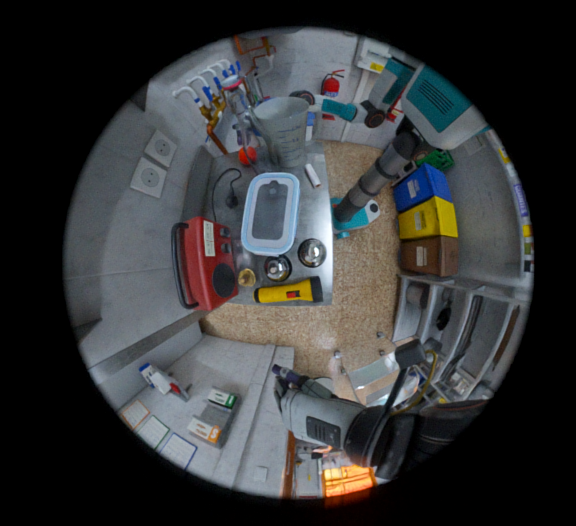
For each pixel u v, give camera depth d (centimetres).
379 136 89.0
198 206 29.0
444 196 55.2
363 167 113.3
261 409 48.8
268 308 125.4
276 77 31.4
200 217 19.5
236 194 31.1
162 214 18.0
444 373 32.7
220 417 34.2
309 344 126.5
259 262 32.0
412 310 106.7
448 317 63.8
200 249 19.5
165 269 20.1
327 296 31.9
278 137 23.0
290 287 28.0
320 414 6.3
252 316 126.6
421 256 82.5
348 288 121.7
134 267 11.8
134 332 9.1
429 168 54.3
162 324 16.8
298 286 27.6
